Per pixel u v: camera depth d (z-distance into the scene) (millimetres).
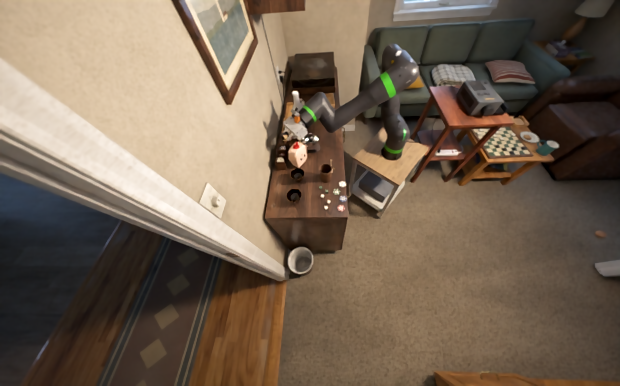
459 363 1220
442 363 1225
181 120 454
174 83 435
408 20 2205
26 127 214
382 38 2134
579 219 1665
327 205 987
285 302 1454
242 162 771
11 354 1376
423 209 1795
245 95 811
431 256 1571
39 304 1542
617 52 1954
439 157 1663
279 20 1427
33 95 216
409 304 1403
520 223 1675
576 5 2079
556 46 2070
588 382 1082
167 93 416
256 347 1320
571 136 1676
